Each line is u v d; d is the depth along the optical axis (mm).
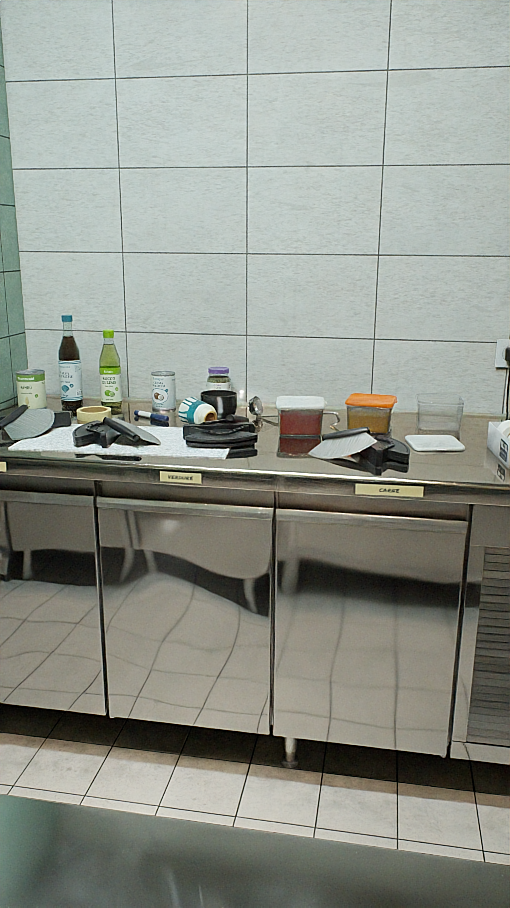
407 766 2035
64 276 2390
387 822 1838
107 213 2311
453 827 1823
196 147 2211
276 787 1953
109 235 2329
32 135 2286
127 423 1963
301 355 2326
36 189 2329
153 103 2198
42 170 2310
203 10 2107
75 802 1896
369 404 1996
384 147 2123
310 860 655
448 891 624
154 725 2199
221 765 2033
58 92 2237
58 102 2245
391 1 2021
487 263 2158
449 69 2039
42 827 689
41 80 2238
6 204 2300
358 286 2239
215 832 685
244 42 2111
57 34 2193
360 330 2273
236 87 2147
